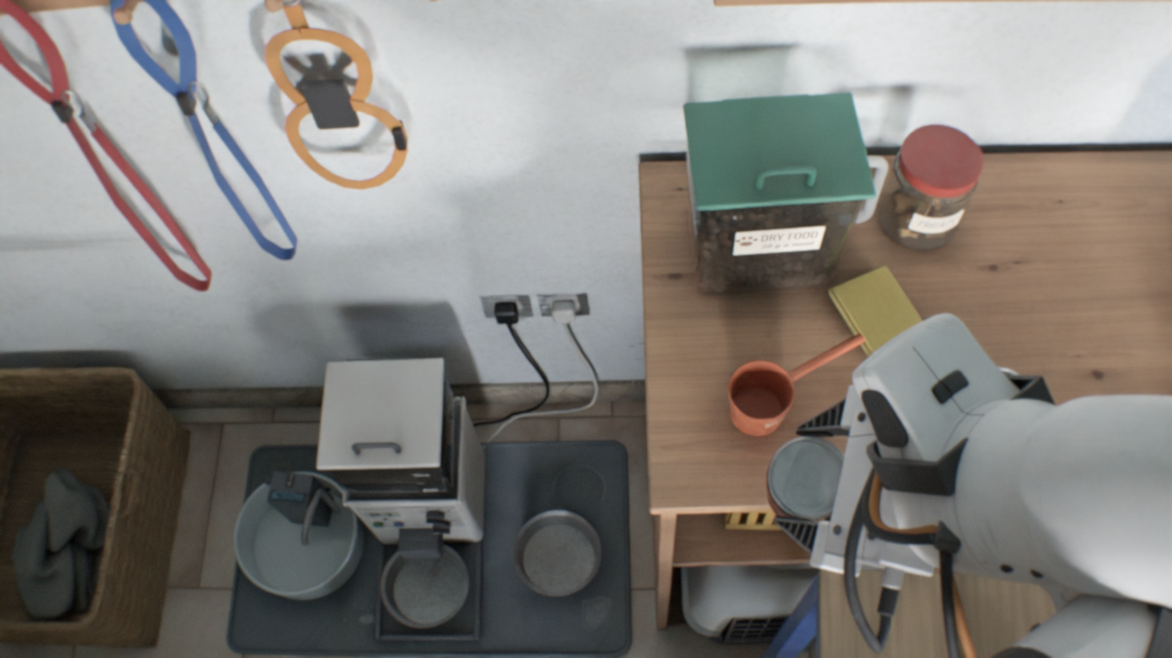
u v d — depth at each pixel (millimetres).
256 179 1209
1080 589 418
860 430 579
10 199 1348
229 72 1128
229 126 1215
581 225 1419
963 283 1154
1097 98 1163
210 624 1792
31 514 1901
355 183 1223
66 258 1492
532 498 1868
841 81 1146
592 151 1267
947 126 1105
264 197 1230
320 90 1076
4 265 1509
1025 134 1227
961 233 1185
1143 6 1026
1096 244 1167
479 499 1794
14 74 1045
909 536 477
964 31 1069
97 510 1850
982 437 458
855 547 508
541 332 1713
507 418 1945
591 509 1852
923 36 1077
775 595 1417
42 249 1468
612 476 1879
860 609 515
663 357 1133
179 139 1236
